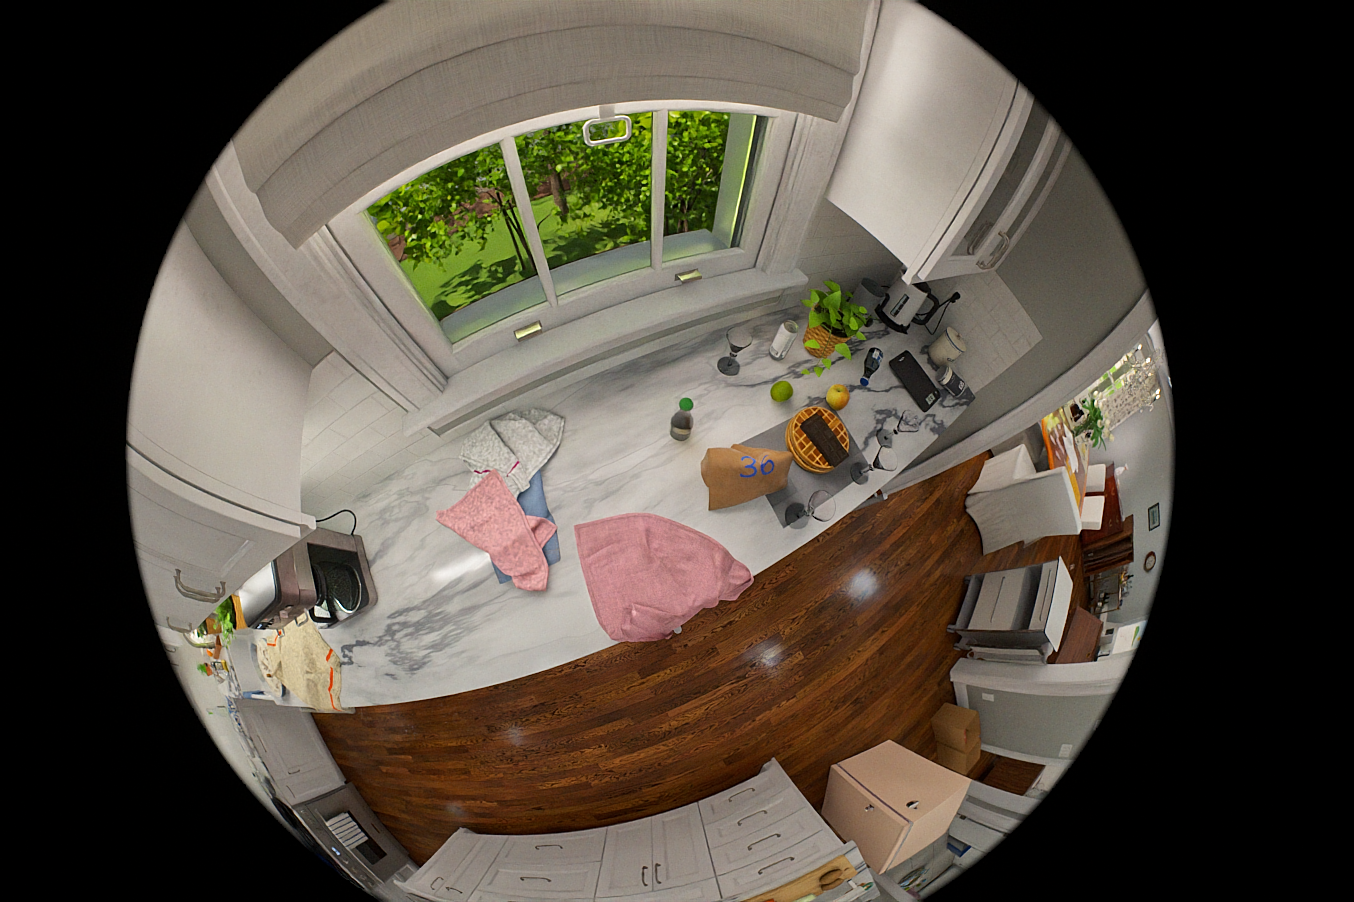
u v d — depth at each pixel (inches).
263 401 8.69
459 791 37.84
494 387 24.95
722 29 5.05
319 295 10.37
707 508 28.91
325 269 9.56
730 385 33.39
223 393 5.27
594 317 27.15
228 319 4.95
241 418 6.75
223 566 5.87
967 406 33.73
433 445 29.91
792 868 12.58
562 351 25.82
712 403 32.60
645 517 28.56
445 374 24.69
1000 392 29.18
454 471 29.87
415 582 25.68
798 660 53.44
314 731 30.71
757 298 32.71
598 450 30.77
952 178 8.88
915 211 13.63
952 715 37.20
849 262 32.56
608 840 30.16
